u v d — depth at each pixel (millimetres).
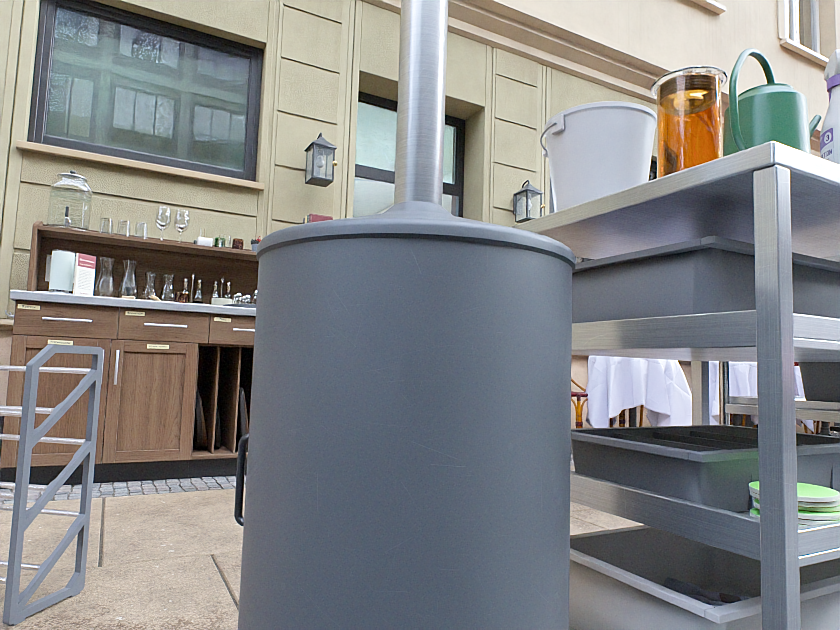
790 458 678
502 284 606
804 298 956
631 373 4083
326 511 579
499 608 579
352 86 4203
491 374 594
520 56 4969
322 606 571
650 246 1172
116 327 2817
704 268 857
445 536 566
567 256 685
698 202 866
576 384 4698
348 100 4183
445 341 582
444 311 584
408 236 587
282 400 626
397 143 802
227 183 3703
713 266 853
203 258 3551
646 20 5822
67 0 3460
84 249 3252
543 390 634
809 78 7207
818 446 953
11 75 3220
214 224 3681
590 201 970
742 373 4616
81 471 2762
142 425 2851
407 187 777
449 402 577
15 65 3232
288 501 605
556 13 5244
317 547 580
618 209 918
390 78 4357
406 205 761
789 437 679
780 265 693
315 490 588
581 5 5400
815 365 1433
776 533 671
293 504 600
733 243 838
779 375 681
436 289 585
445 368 580
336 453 582
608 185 1026
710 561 1282
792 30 7439
